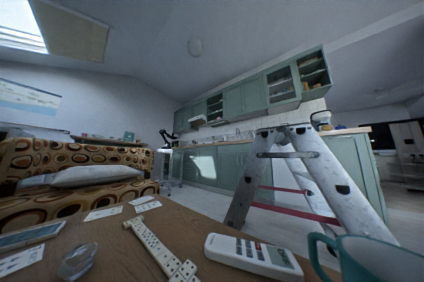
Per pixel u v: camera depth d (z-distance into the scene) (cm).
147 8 109.0
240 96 178.6
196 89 274.1
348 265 8.1
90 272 13.8
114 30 115.8
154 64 196.5
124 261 15.8
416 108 250.3
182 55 178.8
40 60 121.2
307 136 35.4
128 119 213.1
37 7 78.1
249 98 168.1
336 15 117.6
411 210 93.7
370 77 188.5
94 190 48.9
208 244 18.0
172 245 19.5
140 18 116.7
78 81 155.1
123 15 107.9
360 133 75.0
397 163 161.2
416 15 101.4
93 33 113.7
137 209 32.7
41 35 96.6
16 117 110.5
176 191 164.3
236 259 15.4
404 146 166.2
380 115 287.2
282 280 13.2
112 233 21.8
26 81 117.1
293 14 119.9
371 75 183.7
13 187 37.3
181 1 112.0
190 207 111.2
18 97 112.1
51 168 58.9
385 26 115.0
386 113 280.4
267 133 47.2
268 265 14.2
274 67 147.6
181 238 21.4
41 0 75.2
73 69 151.1
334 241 10.9
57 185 40.7
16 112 110.6
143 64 195.9
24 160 39.0
